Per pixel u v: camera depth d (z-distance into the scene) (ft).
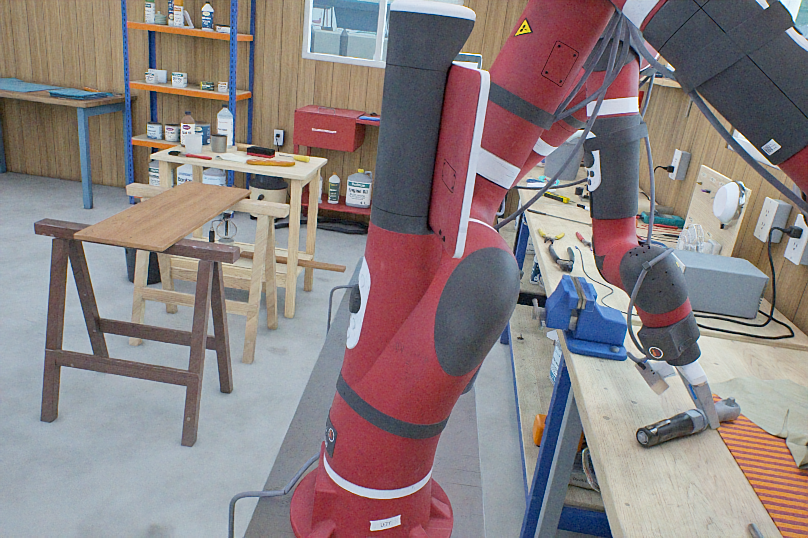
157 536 6.234
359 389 2.265
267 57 16.098
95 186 17.609
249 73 16.276
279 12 15.688
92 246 13.324
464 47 15.457
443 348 2.120
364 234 16.268
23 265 12.001
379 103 16.161
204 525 6.436
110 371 7.558
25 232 13.648
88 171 15.337
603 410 3.772
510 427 8.732
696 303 5.457
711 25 1.846
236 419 8.188
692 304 5.464
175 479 7.017
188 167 16.320
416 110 1.938
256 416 8.300
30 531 6.114
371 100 16.159
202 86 15.491
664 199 9.401
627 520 2.888
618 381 4.135
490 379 9.927
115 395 8.383
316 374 3.650
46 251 12.780
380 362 2.209
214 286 7.716
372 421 2.235
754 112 1.872
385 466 2.289
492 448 8.228
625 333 4.500
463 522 2.658
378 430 2.236
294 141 15.158
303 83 16.215
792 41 1.816
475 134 1.693
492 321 2.142
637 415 3.762
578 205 8.770
